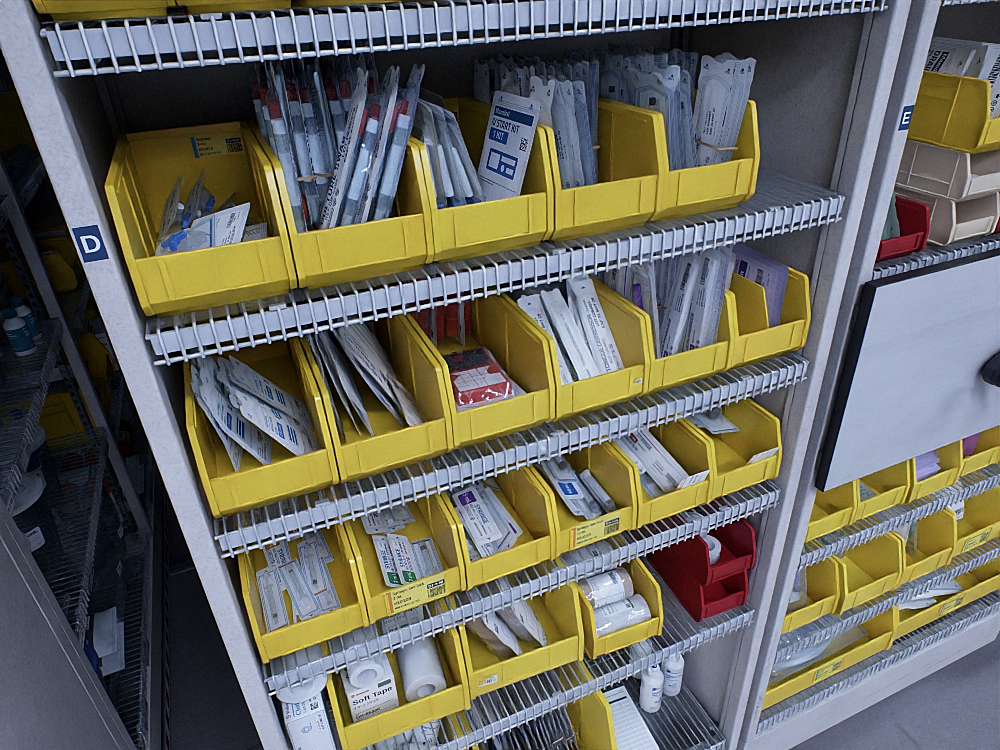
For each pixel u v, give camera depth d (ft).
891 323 3.326
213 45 1.799
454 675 3.835
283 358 3.553
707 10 2.312
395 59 3.355
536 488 3.296
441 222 2.325
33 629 3.776
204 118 3.141
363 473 2.682
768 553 4.096
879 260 3.360
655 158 2.566
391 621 4.072
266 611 3.161
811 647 5.583
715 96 2.691
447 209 2.313
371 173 2.266
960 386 3.854
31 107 1.680
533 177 2.502
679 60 2.863
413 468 3.630
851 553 5.355
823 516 4.521
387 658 3.696
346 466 2.613
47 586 4.114
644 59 2.796
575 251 2.556
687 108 2.623
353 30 1.916
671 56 2.857
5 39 1.602
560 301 3.233
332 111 2.318
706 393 3.212
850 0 2.535
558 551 3.341
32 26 1.617
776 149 3.358
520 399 2.822
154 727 5.592
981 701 5.963
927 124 3.401
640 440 3.878
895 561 4.970
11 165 6.420
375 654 3.119
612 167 2.853
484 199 2.436
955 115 3.266
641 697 5.241
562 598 3.997
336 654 3.025
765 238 3.568
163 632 6.661
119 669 5.688
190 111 3.106
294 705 3.278
